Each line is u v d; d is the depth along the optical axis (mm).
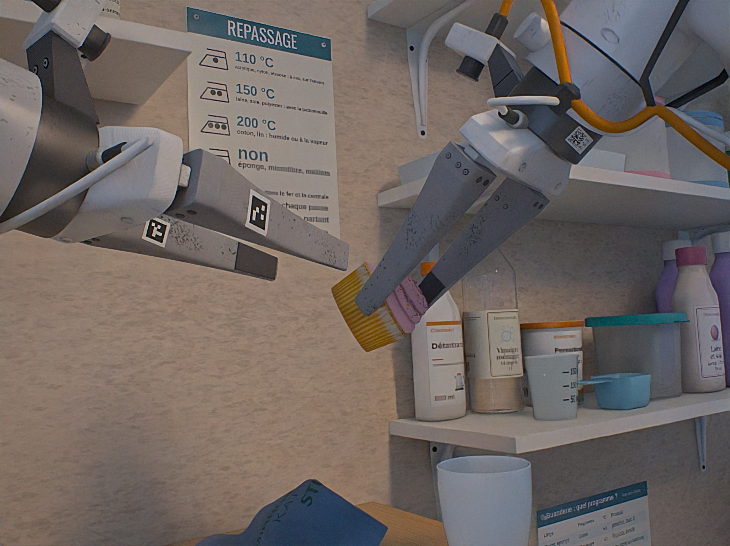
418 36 1048
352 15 985
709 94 1405
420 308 476
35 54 317
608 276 1253
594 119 377
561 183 457
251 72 882
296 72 920
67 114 296
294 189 901
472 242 489
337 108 955
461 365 939
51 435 711
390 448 947
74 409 726
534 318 1132
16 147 267
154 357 779
